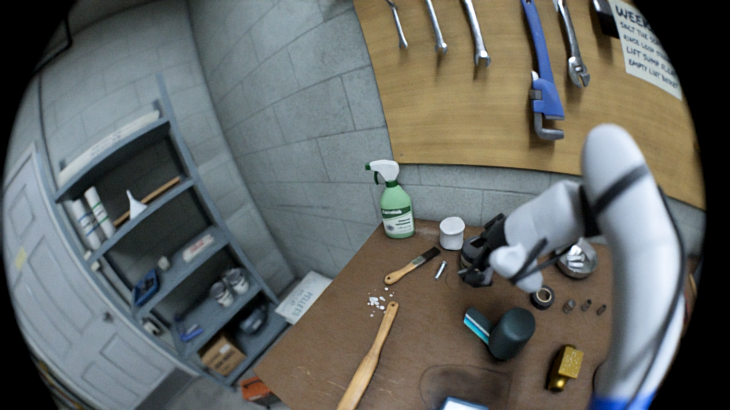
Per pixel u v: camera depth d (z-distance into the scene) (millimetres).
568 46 183
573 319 256
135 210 634
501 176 494
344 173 832
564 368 165
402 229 659
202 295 1202
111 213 670
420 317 427
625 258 55
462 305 417
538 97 279
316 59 589
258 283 1198
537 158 389
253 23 592
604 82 162
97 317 518
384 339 375
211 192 1225
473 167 533
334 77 602
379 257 634
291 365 390
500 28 266
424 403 264
